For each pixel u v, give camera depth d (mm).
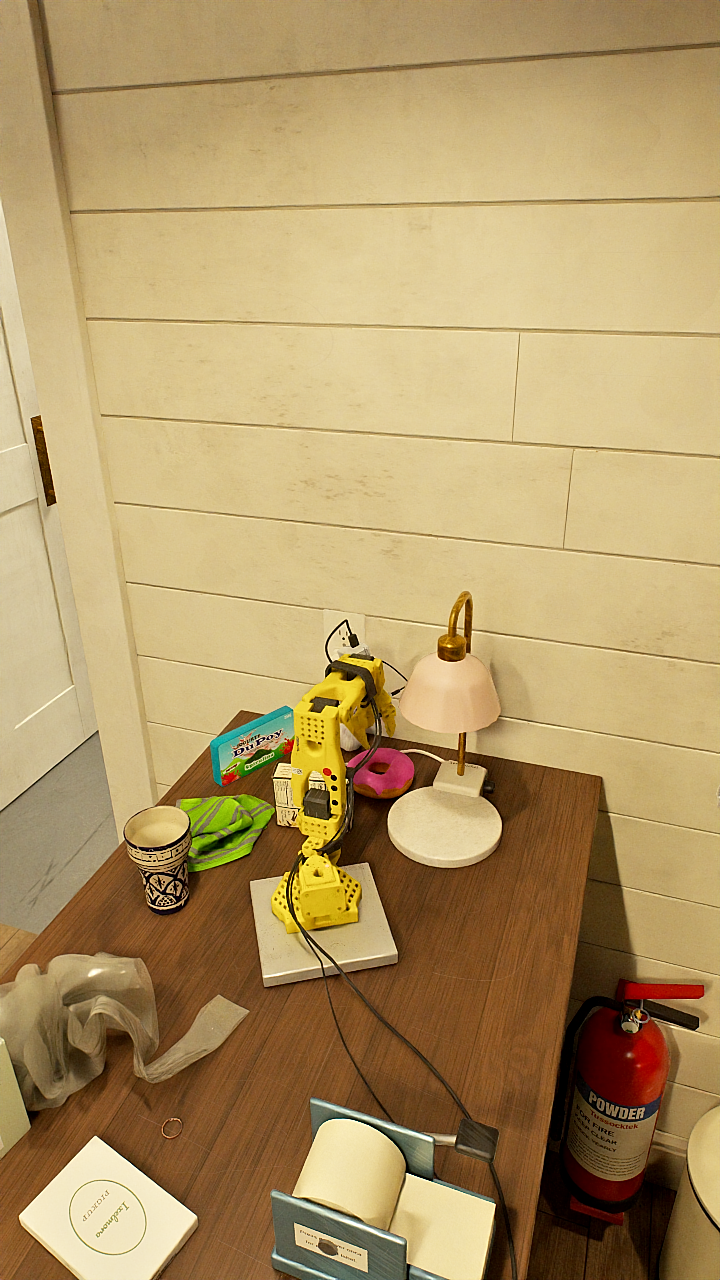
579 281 998
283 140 1042
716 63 867
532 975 948
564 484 1109
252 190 1081
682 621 1135
